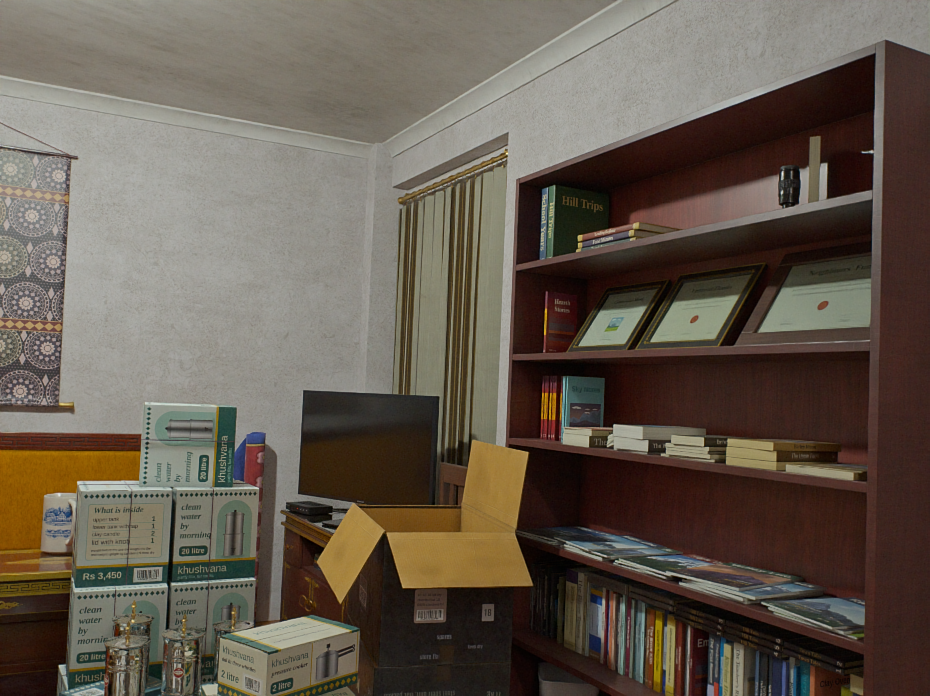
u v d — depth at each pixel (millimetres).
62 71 4143
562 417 2984
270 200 4918
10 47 3867
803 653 2079
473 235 4303
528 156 3791
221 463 3071
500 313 4053
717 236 2355
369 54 3771
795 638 2163
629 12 3169
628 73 3202
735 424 2605
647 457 2464
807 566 2345
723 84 2766
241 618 3013
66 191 4411
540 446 2952
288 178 4970
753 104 2241
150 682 2666
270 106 4531
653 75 3075
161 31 3618
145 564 2898
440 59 3793
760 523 2497
